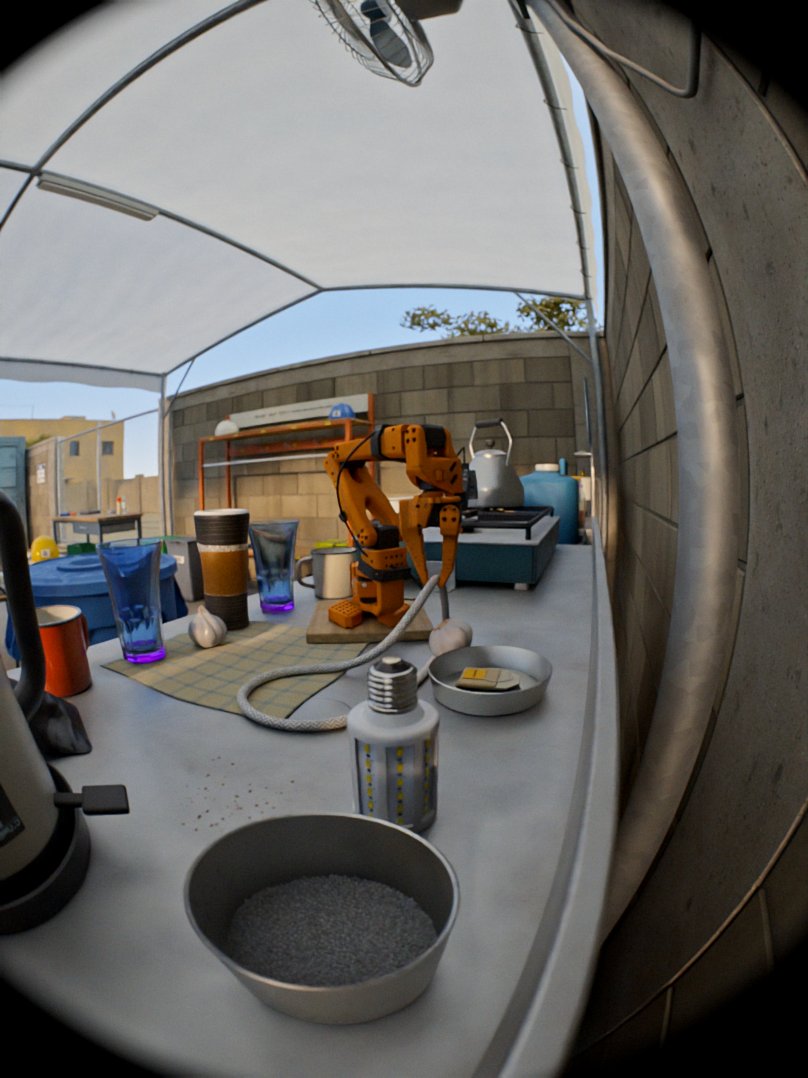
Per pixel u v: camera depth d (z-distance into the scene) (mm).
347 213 2065
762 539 349
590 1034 231
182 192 1766
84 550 5010
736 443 269
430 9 312
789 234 164
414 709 229
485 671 426
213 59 730
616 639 2371
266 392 4156
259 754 311
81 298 2473
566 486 1758
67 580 1109
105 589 1129
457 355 3363
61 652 351
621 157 267
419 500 489
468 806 246
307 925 132
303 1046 66
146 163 1400
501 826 222
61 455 6561
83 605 1098
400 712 223
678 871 345
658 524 1115
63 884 116
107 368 3874
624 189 790
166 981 87
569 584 839
